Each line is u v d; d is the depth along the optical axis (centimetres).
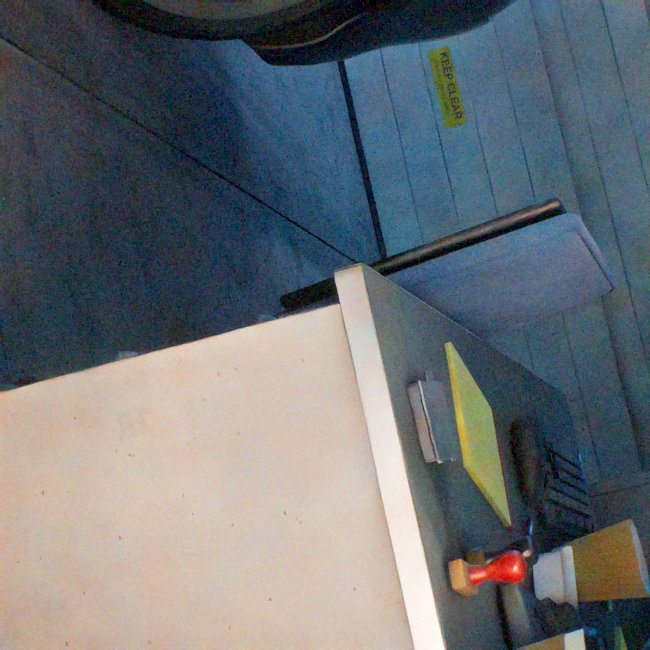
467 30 384.4
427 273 238.8
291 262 461.6
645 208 559.2
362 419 168.2
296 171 492.4
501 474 211.4
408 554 164.1
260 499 169.8
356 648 165.8
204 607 170.0
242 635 168.7
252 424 170.9
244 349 172.0
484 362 225.4
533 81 568.7
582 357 554.5
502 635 190.8
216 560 170.2
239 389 171.6
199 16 361.6
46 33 327.5
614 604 295.1
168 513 172.0
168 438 172.9
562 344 556.5
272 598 168.4
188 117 403.3
